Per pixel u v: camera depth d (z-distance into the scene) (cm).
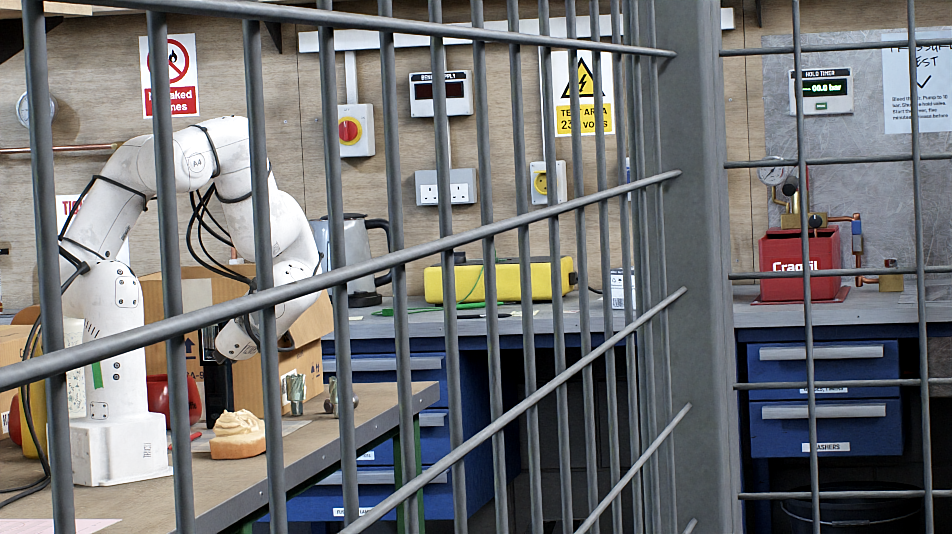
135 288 305.9
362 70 586.5
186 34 594.9
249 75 41.6
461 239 56.2
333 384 355.5
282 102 591.3
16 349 357.4
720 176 103.8
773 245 514.3
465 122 582.3
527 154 579.7
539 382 585.7
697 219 100.0
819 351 494.7
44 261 32.0
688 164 99.9
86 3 33.0
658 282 100.6
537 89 578.0
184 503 37.2
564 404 71.6
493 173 581.8
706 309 100.2
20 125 605.9
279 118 591.8
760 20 563.4
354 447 47.1
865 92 561.9
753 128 568.0
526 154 579.8
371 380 518.5
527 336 66.5
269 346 41.9
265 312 41.9
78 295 306.6
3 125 606.9
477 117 61.3
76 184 604.1
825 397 498.6
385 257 49.2
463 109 577.5
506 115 580.0
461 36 57.4
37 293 608.5
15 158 606.9
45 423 327.6
